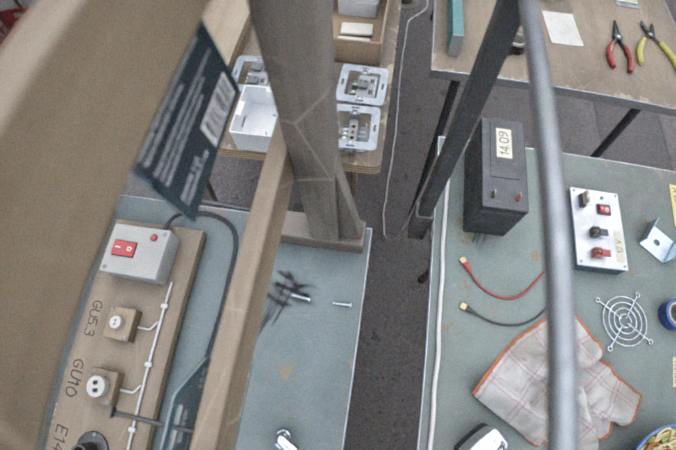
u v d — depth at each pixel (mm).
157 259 504
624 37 716
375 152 520
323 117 275
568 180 612
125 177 119
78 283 103
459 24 655
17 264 81
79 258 102
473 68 320
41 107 82
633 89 657
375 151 521
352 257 562
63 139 91
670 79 670
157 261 503
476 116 358
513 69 674
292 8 194
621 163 625
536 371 479
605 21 735
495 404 458
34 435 86
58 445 435
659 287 534
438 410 476
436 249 566
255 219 301
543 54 196
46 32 83
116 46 105
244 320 270
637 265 549
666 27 737
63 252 96
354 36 607
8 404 78
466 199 578
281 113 279
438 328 513
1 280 76
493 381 462
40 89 81
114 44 104
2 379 77
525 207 489
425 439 462
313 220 467
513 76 666
